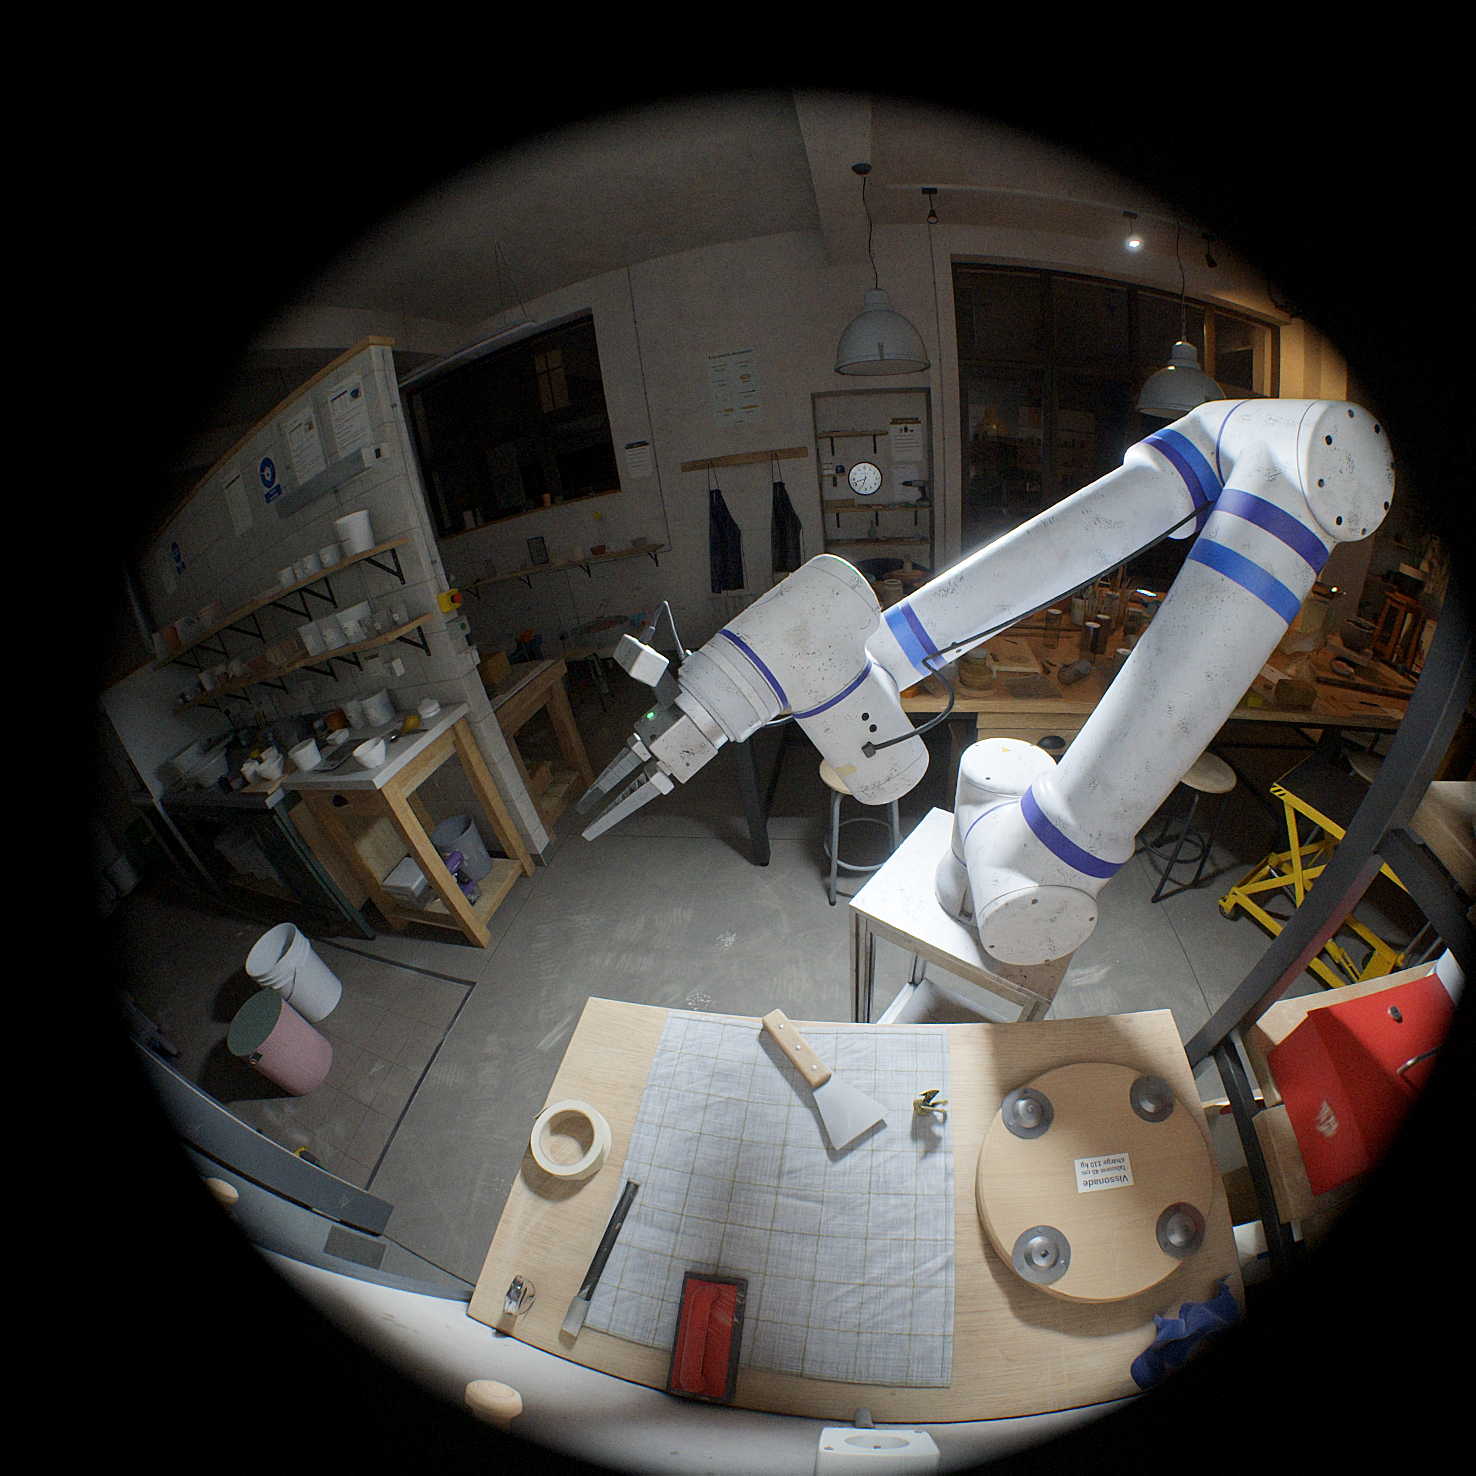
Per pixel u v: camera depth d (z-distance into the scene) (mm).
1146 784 459
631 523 3768
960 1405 253
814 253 2382
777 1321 352
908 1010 1270
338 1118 1181
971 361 2841
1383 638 2850
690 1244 426
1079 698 1479
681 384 3067
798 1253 414
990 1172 443
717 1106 571
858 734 491
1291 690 1316
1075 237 1964
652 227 1997
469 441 3515
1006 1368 276
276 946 1503
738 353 2897
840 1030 650
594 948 1850
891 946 1745
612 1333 335
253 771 1438
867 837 2242
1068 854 521
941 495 3362
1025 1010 734
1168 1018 569
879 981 1631
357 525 1199
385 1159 1094
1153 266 1930
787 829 2344
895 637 578
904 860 984
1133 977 1464
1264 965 419
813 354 2857
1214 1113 499
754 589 4012
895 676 585
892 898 906
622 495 3632
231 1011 1486
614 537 3851
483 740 1865
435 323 2371
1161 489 414
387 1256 834
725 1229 441
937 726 2993
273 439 1111
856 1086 579
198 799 1516
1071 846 516
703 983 1691
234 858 2021
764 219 2086
